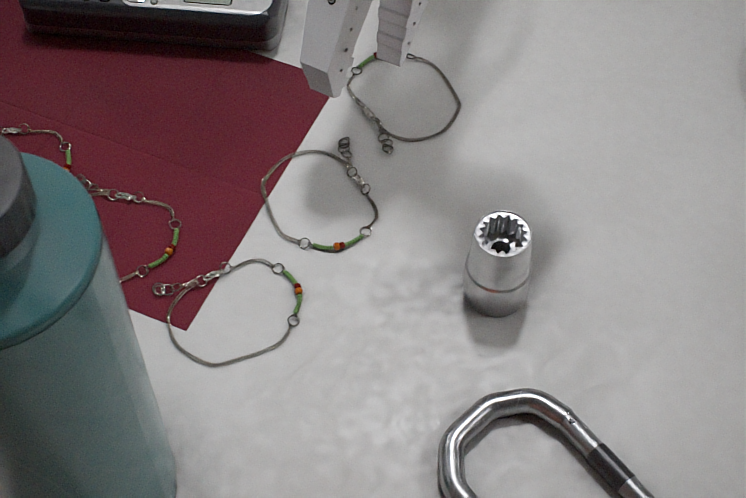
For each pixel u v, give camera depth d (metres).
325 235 0.597
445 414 0.541
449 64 0.661
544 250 0.591
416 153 0.626
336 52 0.557
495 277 0.546
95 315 0.381
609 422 0.539
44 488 0.432
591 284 0.580
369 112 0.642
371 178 0.617
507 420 0.540
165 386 0.550
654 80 0.654
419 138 0.629
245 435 0.536
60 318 0.364
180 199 0.609
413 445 0.533
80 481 0.436
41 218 0.370
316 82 0.572
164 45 0.669
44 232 0.368
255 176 0.617
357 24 0.558
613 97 0.647
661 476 0.524
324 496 0.520
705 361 0.556
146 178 0.617
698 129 0.634
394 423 0.539
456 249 0.592
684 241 0.594
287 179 0.616
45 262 0.364
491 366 0.555
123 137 0.632
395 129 0.635
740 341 0.562
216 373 0.553
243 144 0.629
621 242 0.594
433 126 0.636
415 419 0.540
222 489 0.522
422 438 0.535
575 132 0.633
